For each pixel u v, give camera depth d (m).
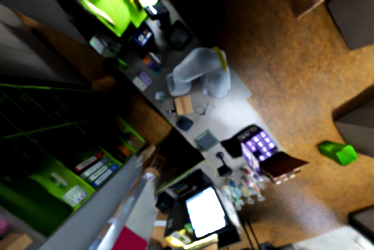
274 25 1.325
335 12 1.186
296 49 1.375
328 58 1.366
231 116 0.782
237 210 2.342
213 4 1.326
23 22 1.532
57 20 0.698
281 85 1.520
